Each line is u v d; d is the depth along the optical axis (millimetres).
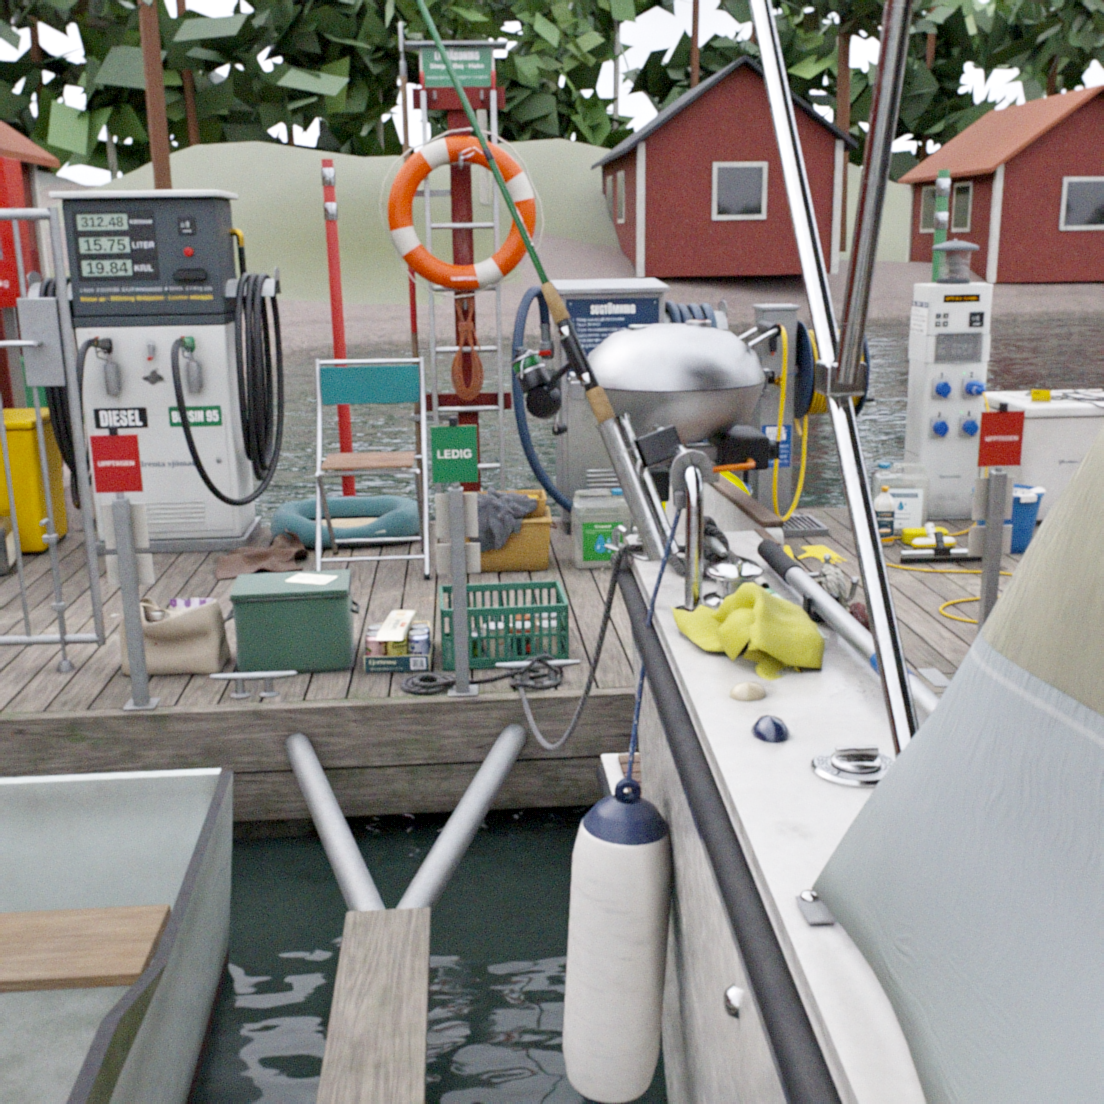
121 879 2985
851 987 841
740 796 1130
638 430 2220
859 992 835
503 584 4053
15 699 3638
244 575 3946
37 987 2370
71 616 4450
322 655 3807
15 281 5249
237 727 3547
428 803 3656
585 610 4420
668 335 2189
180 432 5246
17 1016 2823
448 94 5262
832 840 1045
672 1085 2264
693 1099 1837
